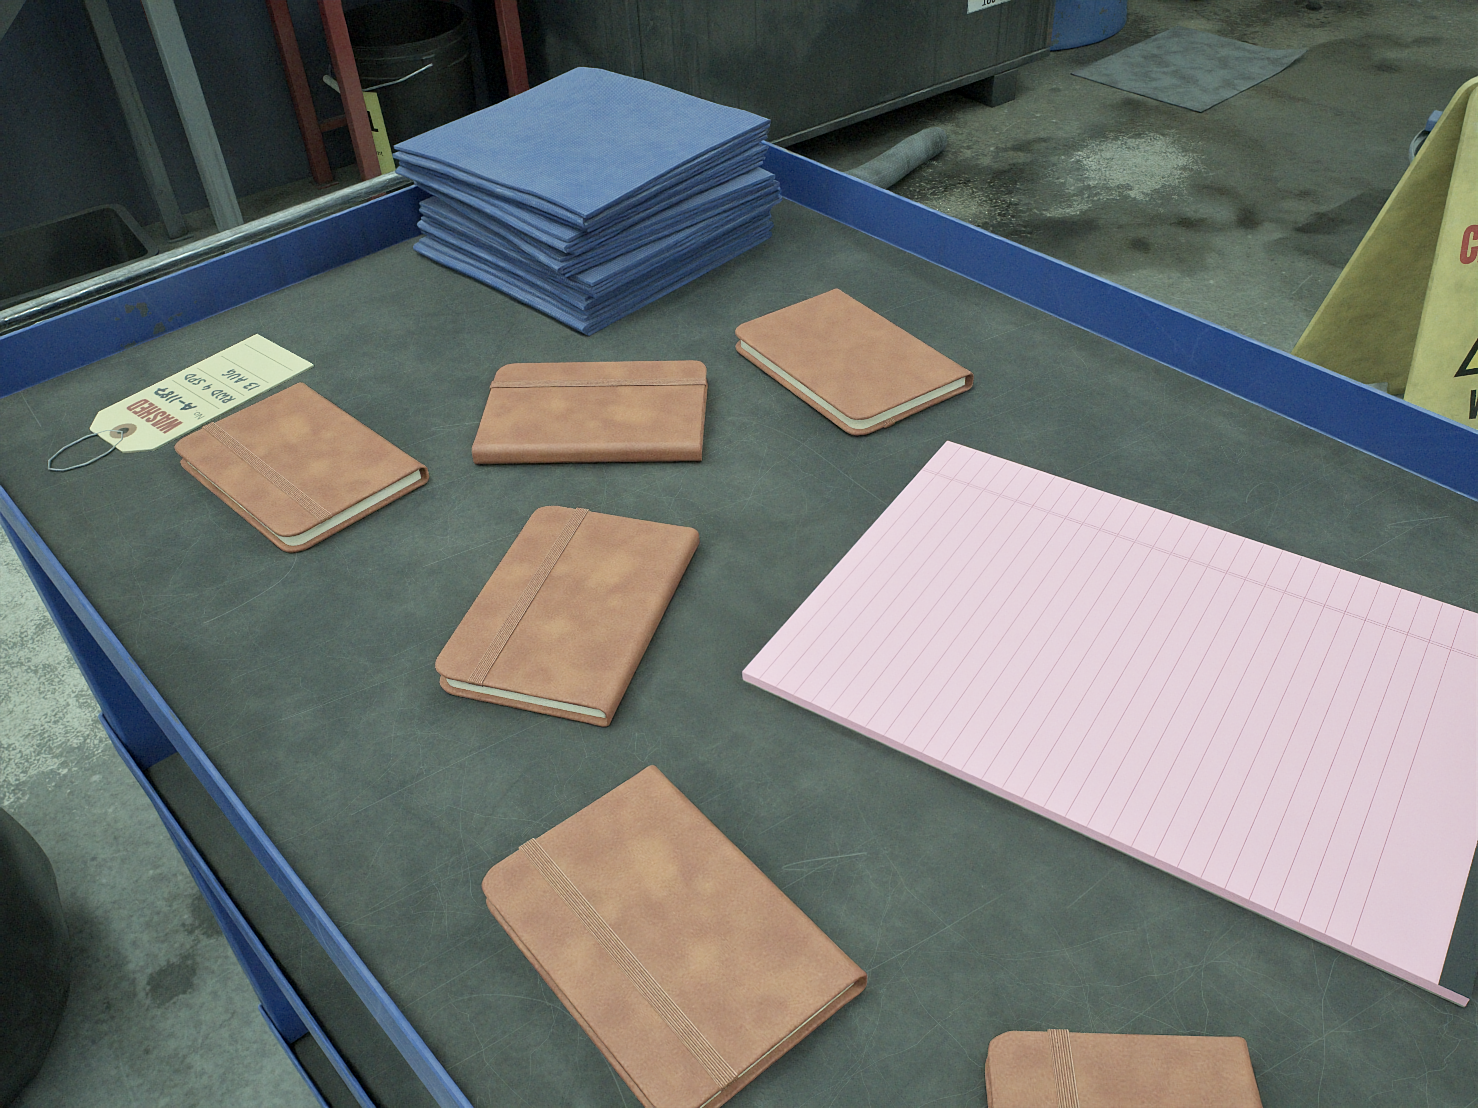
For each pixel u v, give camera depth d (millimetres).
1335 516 625
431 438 708
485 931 467
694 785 515
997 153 2918
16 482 693
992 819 496
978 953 452
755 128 822
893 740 521
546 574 596
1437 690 528
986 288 808
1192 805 489
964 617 573
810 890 475
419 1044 398
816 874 480
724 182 822
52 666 1768
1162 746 512
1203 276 2452
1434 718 517
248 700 561
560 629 568
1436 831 476
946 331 771
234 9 2699
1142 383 720
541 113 849
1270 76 3188
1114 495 635
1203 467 659
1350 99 3067
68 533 657
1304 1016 429
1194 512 632
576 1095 419
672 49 2500
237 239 873
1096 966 446
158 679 573
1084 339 758
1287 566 590
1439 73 3166
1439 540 608
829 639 566
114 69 2515
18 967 1224
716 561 619
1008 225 2647
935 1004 438
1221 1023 428
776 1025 420
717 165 811
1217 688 534
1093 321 762
